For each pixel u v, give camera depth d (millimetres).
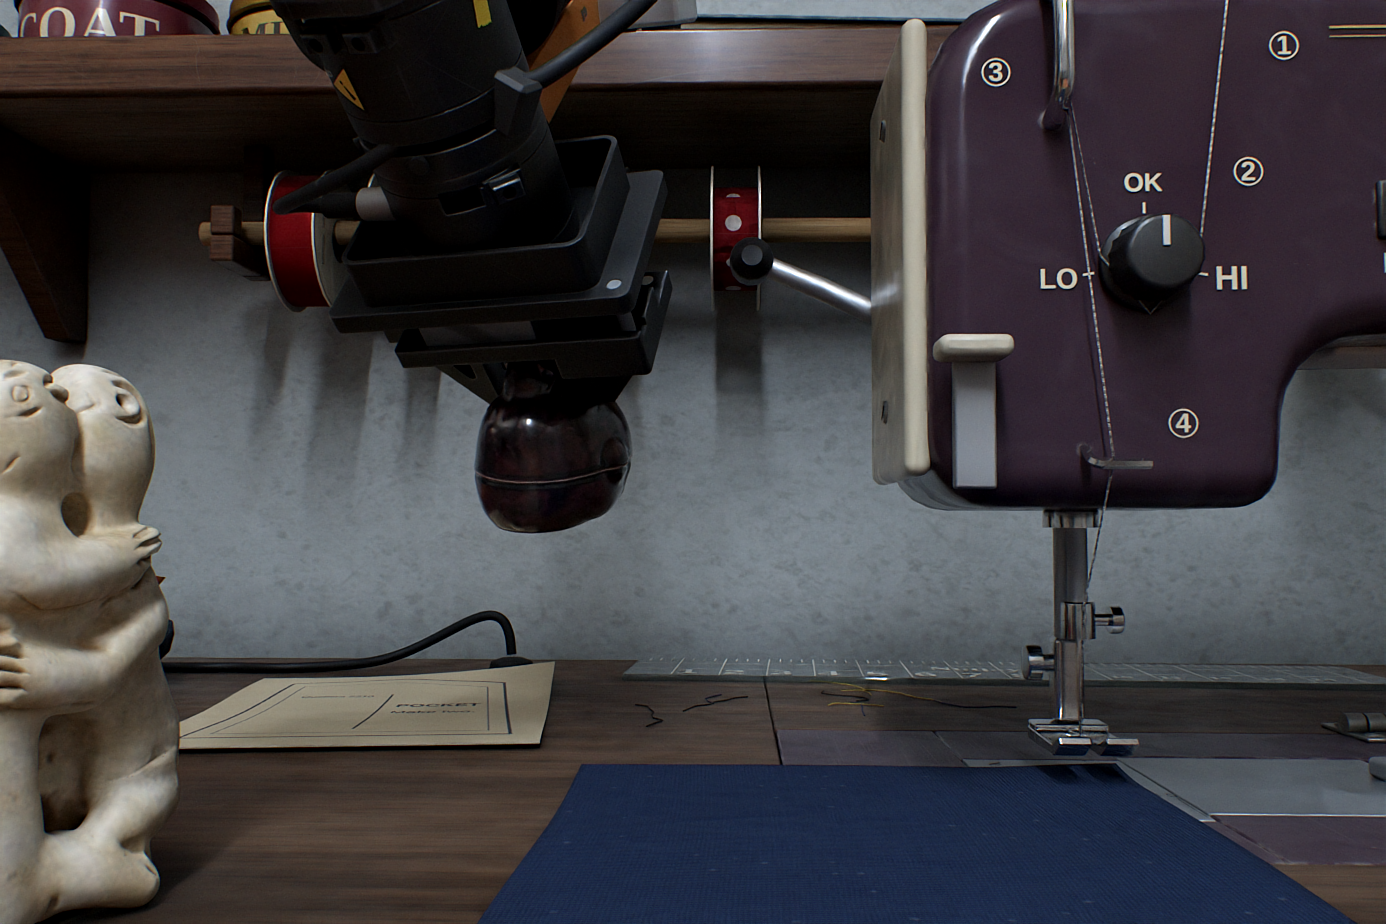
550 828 313
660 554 736
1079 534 379
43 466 236
